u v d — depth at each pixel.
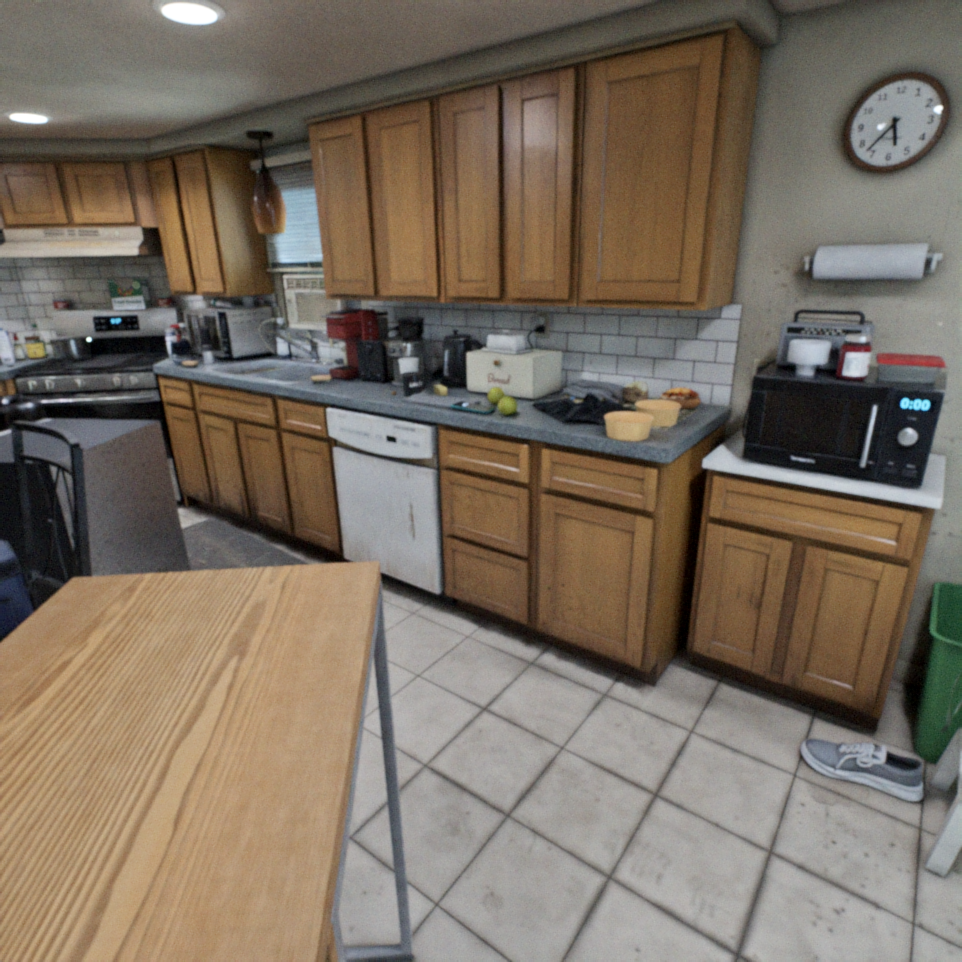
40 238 3.567
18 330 3.952
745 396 2.218
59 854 0.522
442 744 1.944
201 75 2.268
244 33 1.867
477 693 2.169
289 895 0.484
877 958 1.329
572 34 1.865
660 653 2.170
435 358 3.046
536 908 1.447
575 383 2.369
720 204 1.853
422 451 2.385
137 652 0.794
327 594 0.922
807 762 1.823
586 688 2.182
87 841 0.534
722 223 1.903
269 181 2.980
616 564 2.023
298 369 3.342
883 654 1.783
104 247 3.527
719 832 1.627
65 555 2.218
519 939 1.382
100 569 2.334
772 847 1.582
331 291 2.897
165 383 3.514
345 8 1.700
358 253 2.731
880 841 1.592
